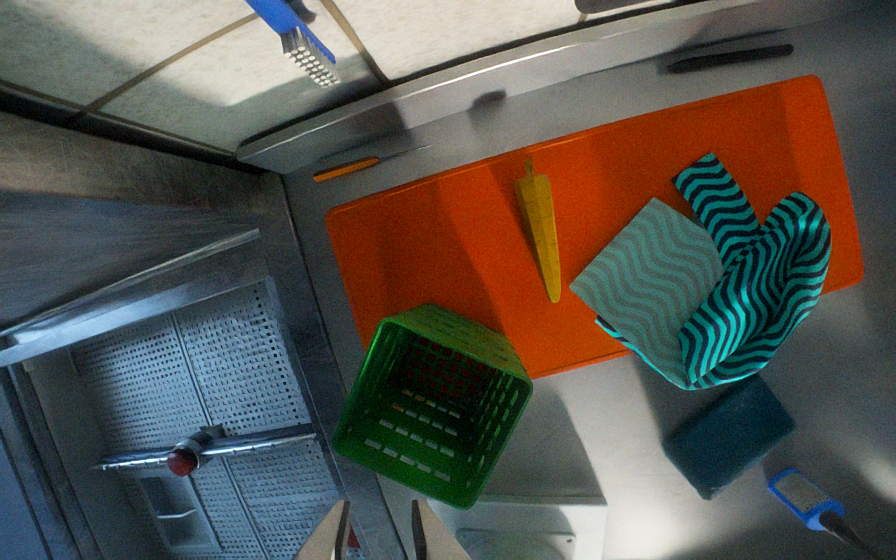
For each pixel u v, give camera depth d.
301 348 0.407
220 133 0.288
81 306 0.468
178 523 0.644
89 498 0.549
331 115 0.302
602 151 0.349
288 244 0.398
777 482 0.348
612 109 0.346
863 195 0.321
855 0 0.284
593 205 0.355
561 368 0.372
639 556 0.382
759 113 0.327
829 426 0.345
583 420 0.376
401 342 0.344
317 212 0.389
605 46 0.289
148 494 0.657
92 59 0.157
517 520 0.377
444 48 0.267
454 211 0.371
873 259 0.325
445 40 0.256
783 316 0.311
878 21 0.304
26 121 0.167
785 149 0.326
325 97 0.289
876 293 0.327
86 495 0.546
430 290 0.381
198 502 0.586
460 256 0.374
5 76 0.148
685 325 0.336
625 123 0.344
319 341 0.403
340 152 0.380
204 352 0.559
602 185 0.352
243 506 0.581
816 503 0.302
